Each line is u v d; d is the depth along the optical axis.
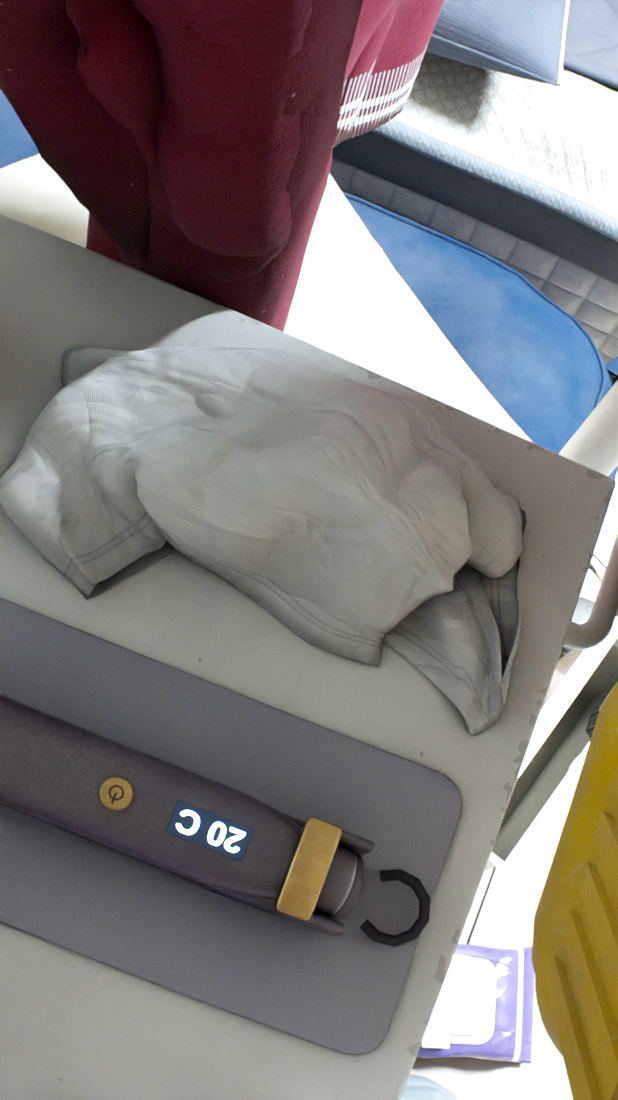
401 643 0.504
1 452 0.504
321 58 0.367
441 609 0.499
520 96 1.206
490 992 1.156
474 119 1.209
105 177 0.479
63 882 0.454
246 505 0.455
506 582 0.518
